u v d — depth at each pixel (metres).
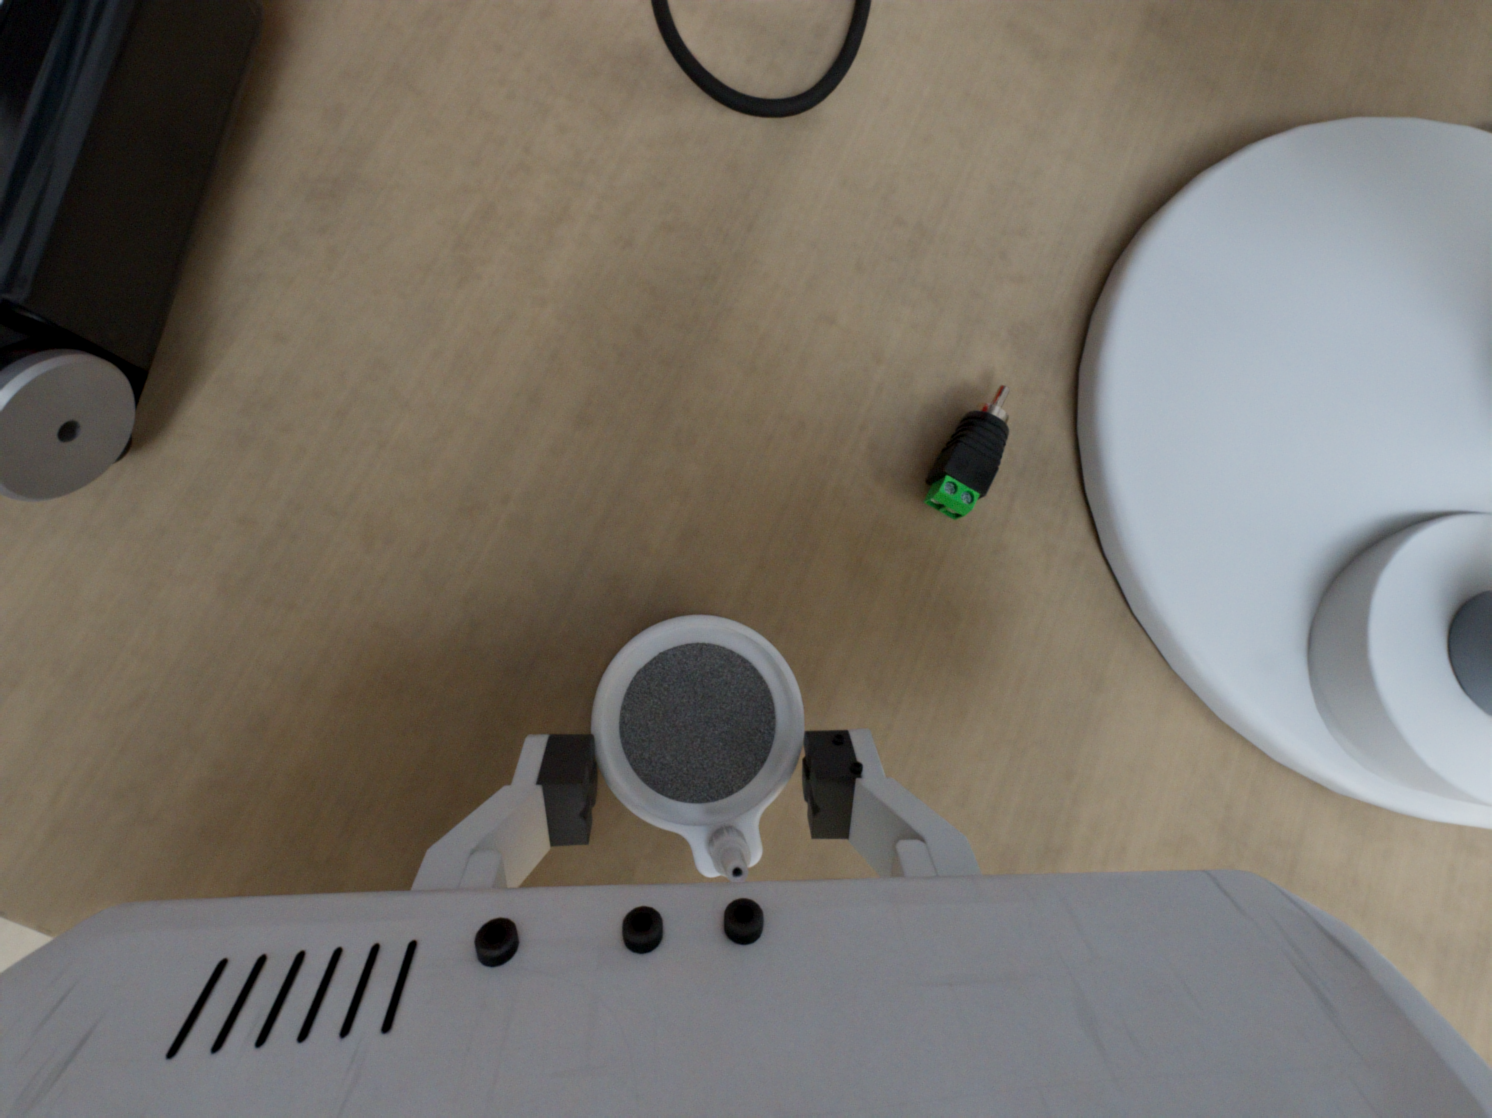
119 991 0.098
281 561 0.181
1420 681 0.168
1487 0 0.252
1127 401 0.195
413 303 0.196
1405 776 0.175
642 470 0.195
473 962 0.102
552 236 0.203
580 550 0.189
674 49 0.212
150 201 0.164
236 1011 0.096
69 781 0.168
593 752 0.161
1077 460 0.208
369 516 0.185
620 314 0.201
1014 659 0.197
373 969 0.101
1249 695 0.186
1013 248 0.218
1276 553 0.185
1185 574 0.188
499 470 0.191
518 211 0.203
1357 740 0.178
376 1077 0.089
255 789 0.172
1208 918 0.110
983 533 0.202
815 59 0.222
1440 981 0.194
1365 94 0.241
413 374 0.192
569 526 0.190
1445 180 0.209
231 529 0.181
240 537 0.181
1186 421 0.192
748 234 0.209
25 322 0.145
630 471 0.194
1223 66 0.237
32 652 0.172
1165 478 0.191
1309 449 0.185
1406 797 0.186
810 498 0.198
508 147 0.206
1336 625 0.177
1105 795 0.193
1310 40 0.242
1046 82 0.229
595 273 0.203
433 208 0.201
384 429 0.189
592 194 0.207
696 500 0.195
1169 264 0.203
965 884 0.115
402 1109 0.086
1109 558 0.200
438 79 0.208
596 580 0.189
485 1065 0.090
